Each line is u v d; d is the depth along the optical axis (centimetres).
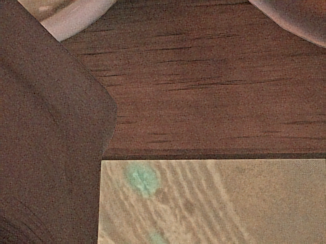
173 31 21.1
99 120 8.4
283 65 20.0
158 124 22.5
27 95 6.9
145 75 22.0
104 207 131.7
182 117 22.0
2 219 5.4
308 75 19.8
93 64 22.7
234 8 20.0
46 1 20.6
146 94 22.3
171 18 21.0
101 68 22.6
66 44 22.9
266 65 20.2
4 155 6.0
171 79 21.7
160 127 22.5
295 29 16.1
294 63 19.8
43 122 6.8
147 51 21.7
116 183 128.5
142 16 21.4
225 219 121.2
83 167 7.6
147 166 124.3
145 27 21.4
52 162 6.6
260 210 117.6
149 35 21.5
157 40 21.4
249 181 116.6
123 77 22.4
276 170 113.8
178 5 20.7
